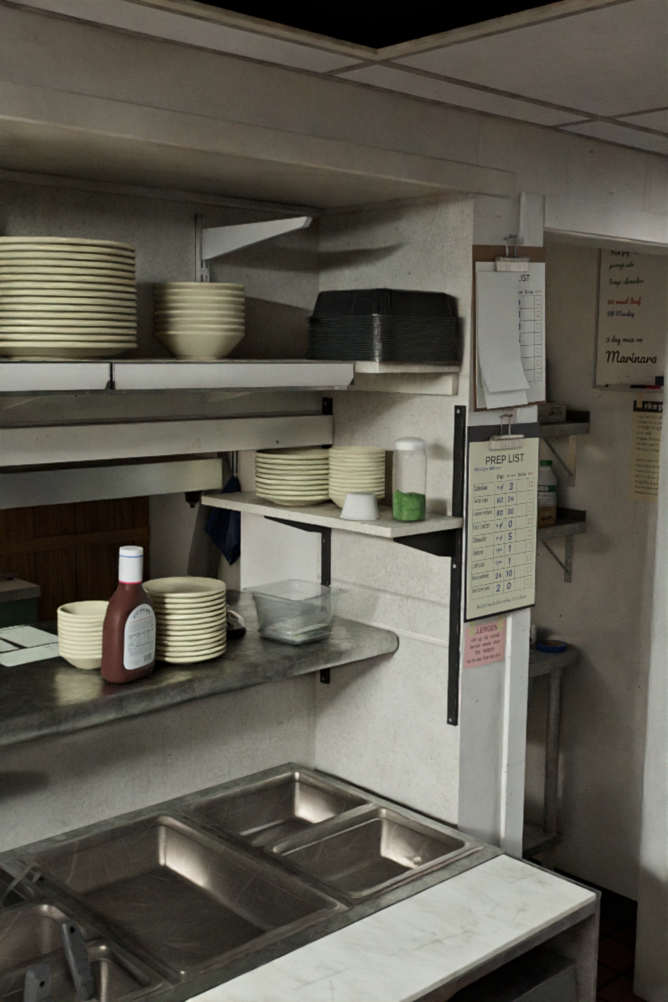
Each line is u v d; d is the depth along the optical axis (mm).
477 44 1650
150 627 2024
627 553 3433
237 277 2333
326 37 1633
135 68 1625
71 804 2197
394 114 1983
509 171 2200
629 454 3398
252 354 2381
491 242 2196
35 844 2113
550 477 3542
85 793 2216
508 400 2218
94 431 2081
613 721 3522
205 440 2254
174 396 2242
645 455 3356
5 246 1682
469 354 2188
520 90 1937
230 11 1515
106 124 1593
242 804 2377
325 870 2183
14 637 2305
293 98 1826
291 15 1534
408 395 2317
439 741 2336
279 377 1968
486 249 2163
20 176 1968
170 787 2357
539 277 2281
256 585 2743
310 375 2017
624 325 3362
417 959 1731
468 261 2170
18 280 1690
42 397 2047
